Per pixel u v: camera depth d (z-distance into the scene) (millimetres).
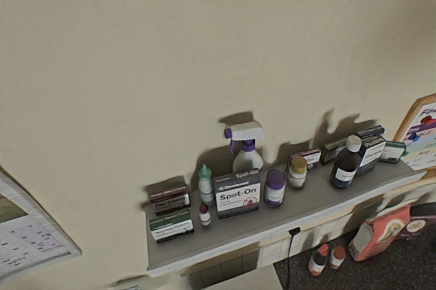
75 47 380
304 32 481
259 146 651
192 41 431
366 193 610
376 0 481
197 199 663
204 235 590
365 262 1140
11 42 355
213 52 454
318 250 993
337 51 532
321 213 597
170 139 550
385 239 1039
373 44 548
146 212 648
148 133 523
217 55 460
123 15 374
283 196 647
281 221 579
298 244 1139
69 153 497
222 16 419
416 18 540
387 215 977
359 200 623
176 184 649
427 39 588
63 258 682
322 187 656
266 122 604
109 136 501
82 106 445
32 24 347
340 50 532
